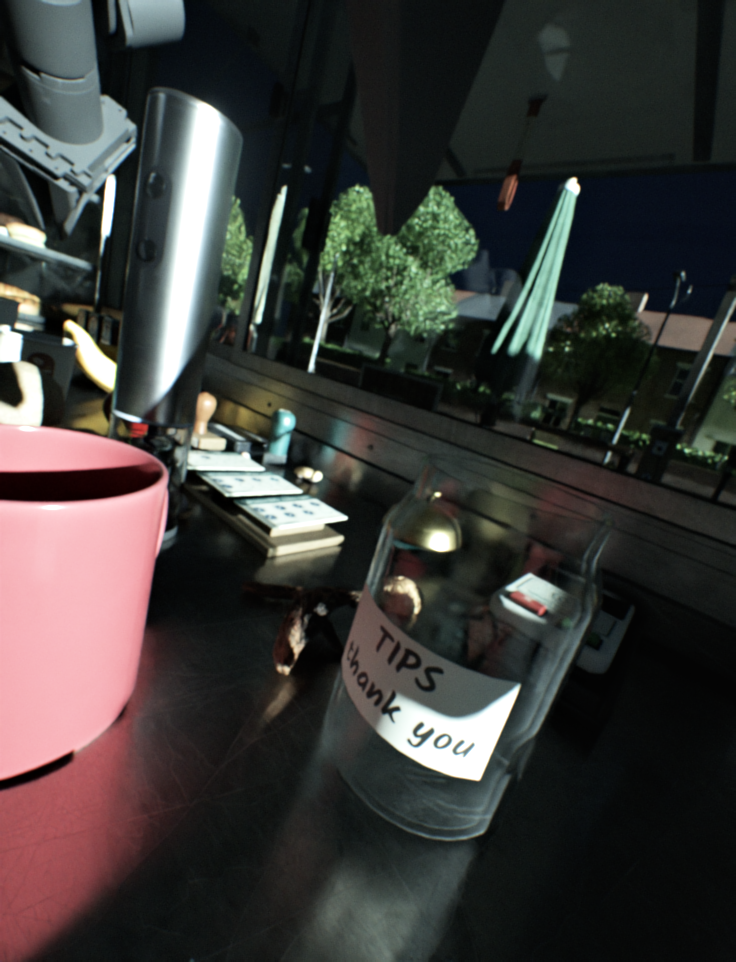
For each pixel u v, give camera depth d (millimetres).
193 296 254
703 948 143
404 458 508
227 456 465
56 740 140
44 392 389
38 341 445
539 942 132
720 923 153
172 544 301
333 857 139
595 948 135
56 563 120
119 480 181
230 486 378
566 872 155
